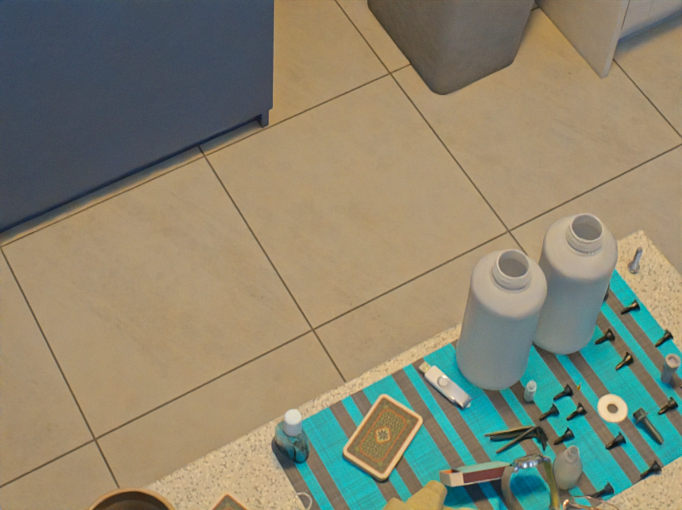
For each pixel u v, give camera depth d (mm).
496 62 3256
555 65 3311
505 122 3206
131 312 2892
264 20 2888
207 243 2996
